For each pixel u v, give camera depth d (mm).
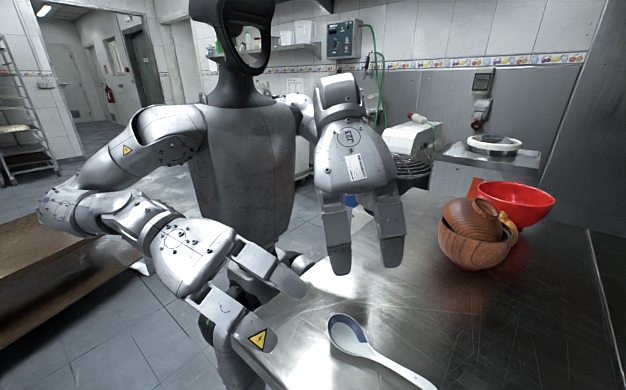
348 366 334
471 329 382
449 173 1335
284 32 2808
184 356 1195
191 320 1374
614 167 1563
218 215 482
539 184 1817
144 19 4290
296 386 313
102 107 8200
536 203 628
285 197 555
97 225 337
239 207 471
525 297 436
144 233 288
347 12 2304
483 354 347
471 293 445
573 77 1556
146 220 303
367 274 491
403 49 2106
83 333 1308
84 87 7807
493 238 446
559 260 523
